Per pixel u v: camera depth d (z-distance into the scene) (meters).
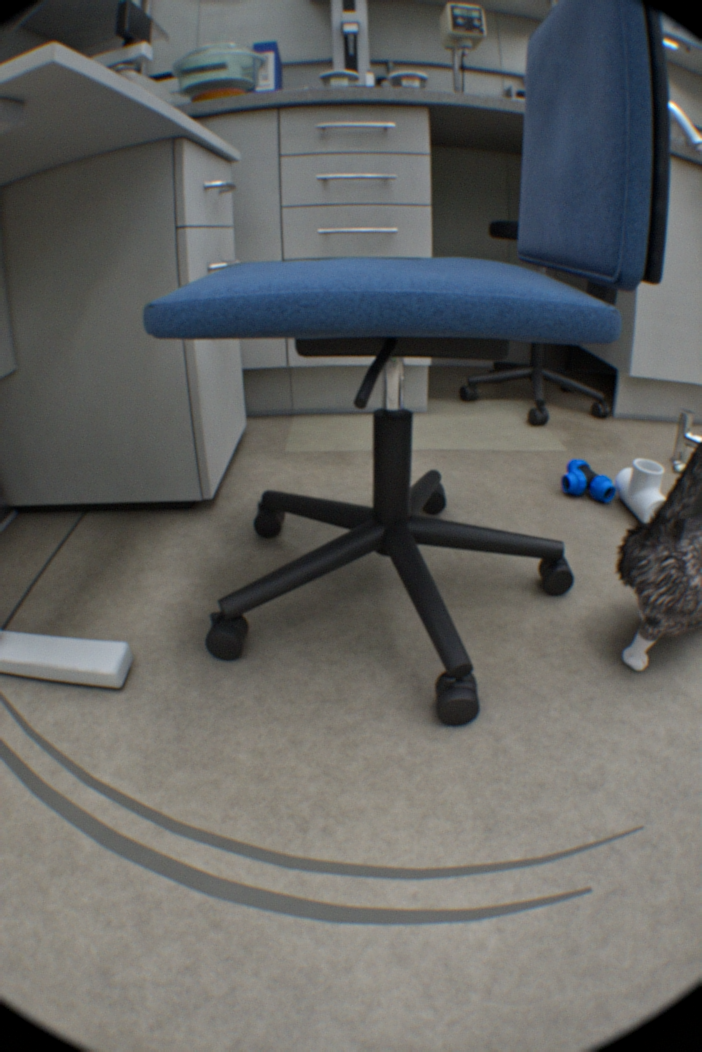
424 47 1.446
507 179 1.717
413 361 1.411
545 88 0.512
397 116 1.090
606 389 1.807
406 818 0.485
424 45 1.441
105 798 0.493
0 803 0.458
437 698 0.595
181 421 0.958
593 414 1.523
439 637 0.607
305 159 1.154
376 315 0.424
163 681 0.660
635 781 0.482
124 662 0.649
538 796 0.491
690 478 0.547
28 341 0.875
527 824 0.462
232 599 0.681
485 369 1.987
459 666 0.572
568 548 0.907
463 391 1.612
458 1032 0.265
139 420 0.956
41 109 0.388
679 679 0.607
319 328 0.436
